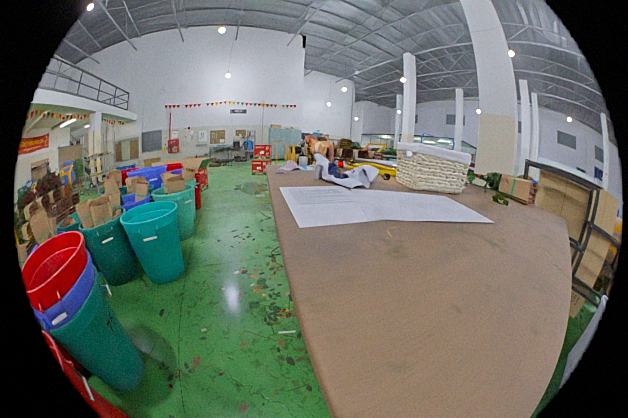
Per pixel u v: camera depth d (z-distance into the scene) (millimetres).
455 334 82
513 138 1255
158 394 261
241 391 442
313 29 7703
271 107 9216
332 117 15677
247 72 7928
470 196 521
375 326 100
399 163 612
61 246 202
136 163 6536
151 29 3846
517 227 254
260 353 647
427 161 486
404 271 156
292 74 9042
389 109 23020
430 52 8245
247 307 912
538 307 67
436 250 191
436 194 496
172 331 618
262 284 1117
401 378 62
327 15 6369
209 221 1969
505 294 102
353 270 159
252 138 9314
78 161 2280
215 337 675
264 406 397
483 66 1288
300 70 9146
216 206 2473
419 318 102
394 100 19344
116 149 5615
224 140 8632
